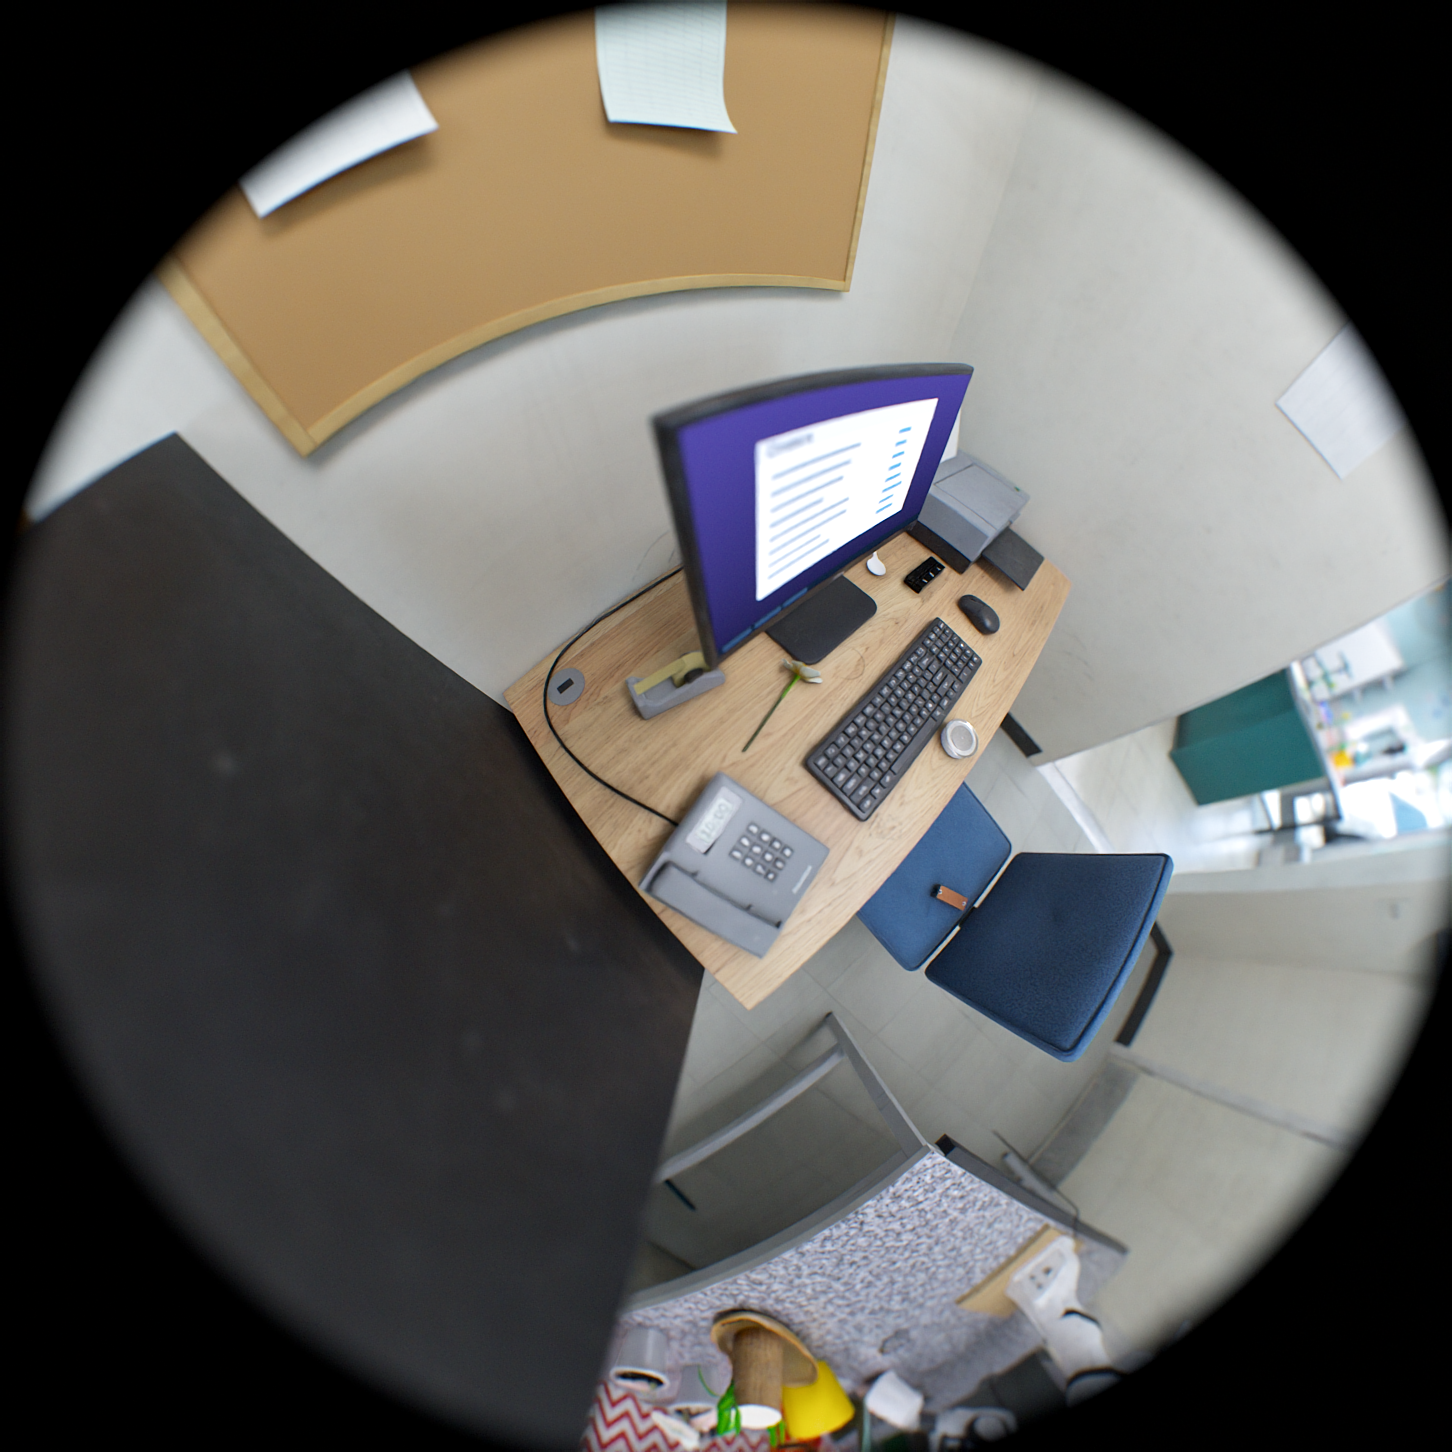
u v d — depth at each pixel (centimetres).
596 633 60.3
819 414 22.1
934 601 64.0
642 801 50.9
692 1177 74.9
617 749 53.4
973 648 60.5
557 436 30.4
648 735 54.2
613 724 54.7
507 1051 11.9
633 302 20.6
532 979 18.2
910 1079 88.8
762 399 18.3
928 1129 79.4
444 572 33.2
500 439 26.0
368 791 15.6
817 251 20.5
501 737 47.4
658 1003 29.2
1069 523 61.6
